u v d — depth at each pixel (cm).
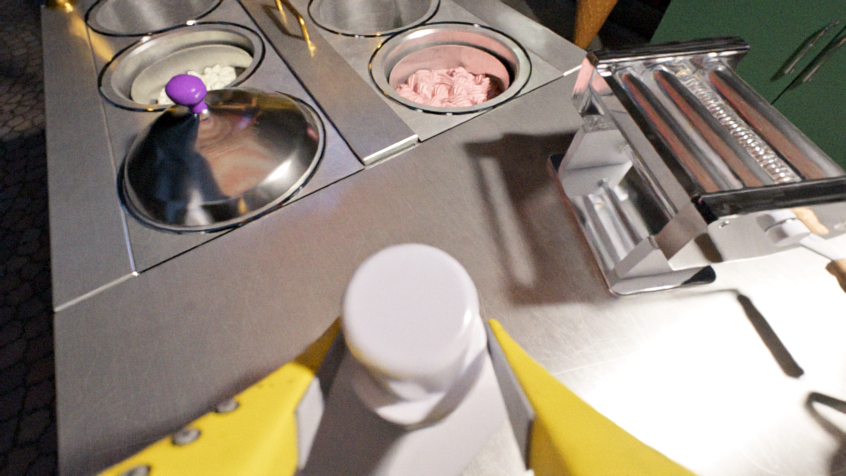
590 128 35.7
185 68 64.7
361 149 42.9
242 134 38.5
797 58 117.3
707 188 23.5
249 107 40.8
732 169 24.6
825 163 24.6
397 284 7.9
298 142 41.5
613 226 35.6
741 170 24.3
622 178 39.2
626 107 27.7
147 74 59.9
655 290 31.7
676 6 143.1
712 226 21.4
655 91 30.5
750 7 124.6
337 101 48.3
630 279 32.3
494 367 9.9
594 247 34.2
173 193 36.7
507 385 8.5
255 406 6.7
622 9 231.7
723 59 31.8
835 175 24.0
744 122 28.5
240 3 67.5
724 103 30.0
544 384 7.8
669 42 31.6
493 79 61.8
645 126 26.4
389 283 7.9
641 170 35.4
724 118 28.6
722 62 31.9
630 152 36.8
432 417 9.3
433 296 7.7
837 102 117.5
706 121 26.9
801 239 22.5
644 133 26.0
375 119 46.0
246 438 5.9
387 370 7.0
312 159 42.3
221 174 37.0
